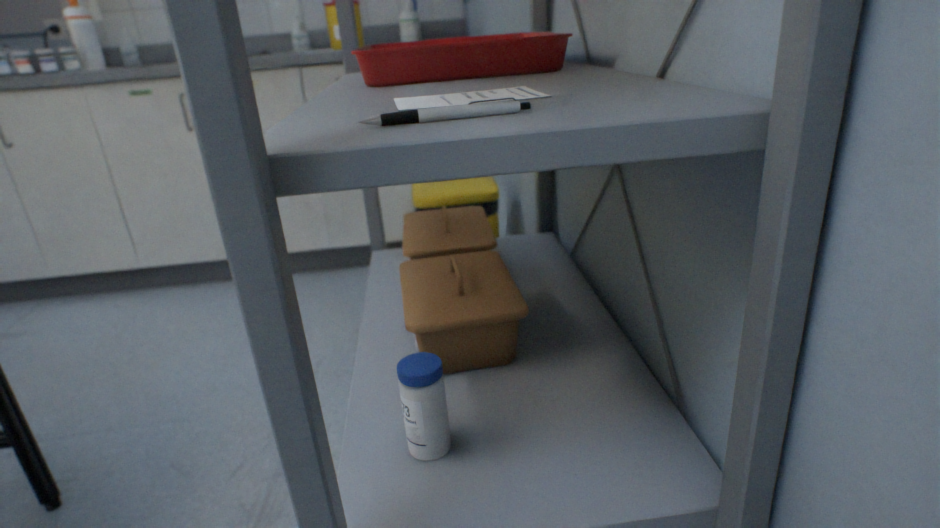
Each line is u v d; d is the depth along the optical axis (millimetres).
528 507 576
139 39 2612
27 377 1860
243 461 1411
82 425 1595
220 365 1846
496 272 892
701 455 624
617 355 822
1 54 2133
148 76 2090
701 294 627
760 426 474
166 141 2202
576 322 920
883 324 372
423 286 864
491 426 698
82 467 1431
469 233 1067
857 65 372
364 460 657
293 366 408
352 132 449
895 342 364
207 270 2484
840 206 400
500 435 681
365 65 781
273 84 2163
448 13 2703
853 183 386
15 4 2520
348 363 1804
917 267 342
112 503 1308
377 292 1081
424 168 401
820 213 404
